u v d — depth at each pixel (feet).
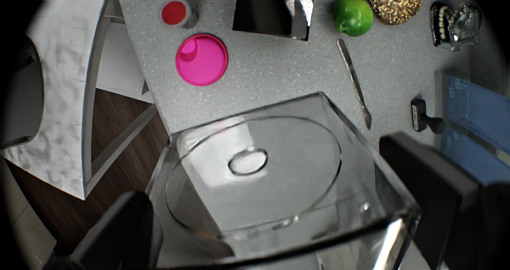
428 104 1.140
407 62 1.022
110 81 2.617
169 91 0.986
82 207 4.649
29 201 4.202
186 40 0.884
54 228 4.915
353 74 1.026
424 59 1.018
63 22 0.769
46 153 1.065
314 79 1.031
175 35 0.883
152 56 0.908
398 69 1.037
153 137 4.120
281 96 1.052
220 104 1.040
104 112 3.778
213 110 1.048
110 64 2.519
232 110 1.058
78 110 0.997
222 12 0.865
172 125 1.056
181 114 1.039
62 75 0.896
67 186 1.184
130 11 0.798
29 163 1.070
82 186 1.197
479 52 0.900
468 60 1.026
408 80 1.067
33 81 0.796
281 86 1.032
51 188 4.322
